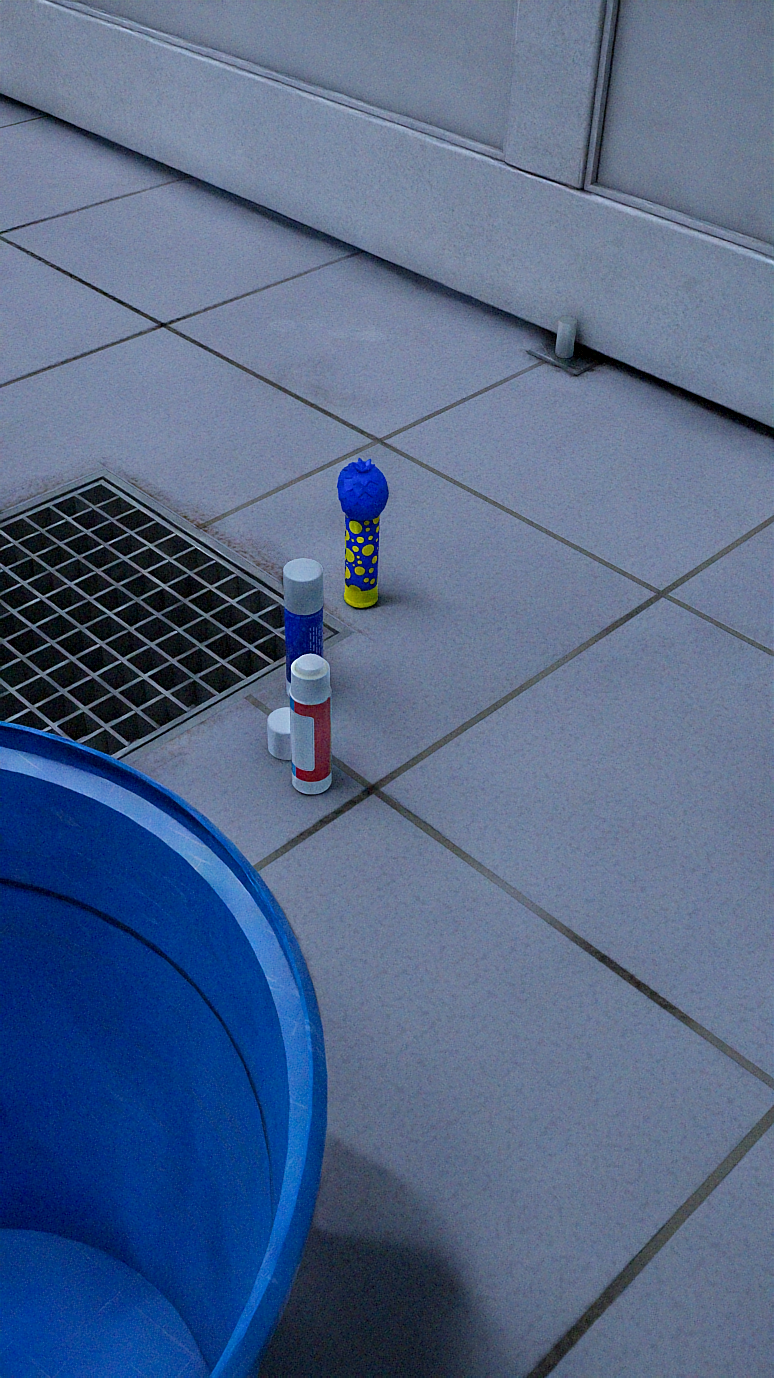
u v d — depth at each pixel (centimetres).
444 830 80.6
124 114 162.1
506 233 127.4
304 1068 36.5
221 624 97.9
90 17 158.7
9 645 93.3
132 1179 55.5
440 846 79.6
